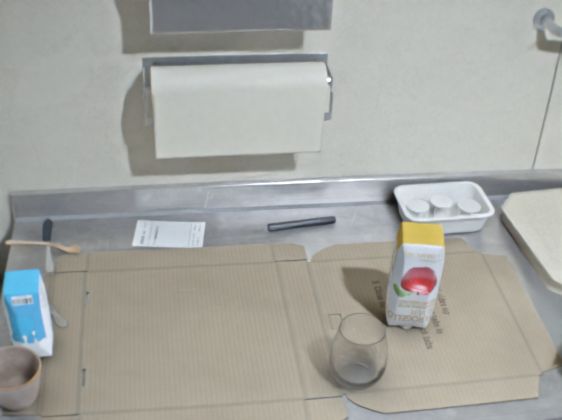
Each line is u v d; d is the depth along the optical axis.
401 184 1.687
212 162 1.611
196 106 1.437
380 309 1.445
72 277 1.474
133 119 1.530
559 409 1.273
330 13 1.368
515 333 1.409
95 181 1.598
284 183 1.645
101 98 1.494
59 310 1.404
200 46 1.462
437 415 1.261
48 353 1.293
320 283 1.494
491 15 1.503
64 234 1.577
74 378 1.282
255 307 1.436
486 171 1.713
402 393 1.291
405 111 1.603
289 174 1.653
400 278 1.316
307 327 1.402
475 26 1.512
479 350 1.373
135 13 1.406
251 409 1.252
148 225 1.611
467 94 1.599
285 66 1.445
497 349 1.377
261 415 1.244
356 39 1.497
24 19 1.381
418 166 1.686
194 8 1.329
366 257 1.559
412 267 1.295
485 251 1.595
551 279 1.497
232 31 1.363
